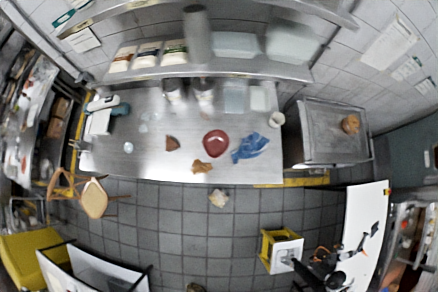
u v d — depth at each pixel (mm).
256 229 1624
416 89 504
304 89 1030
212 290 1431
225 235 1615
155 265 1513
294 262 966
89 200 1245
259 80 948
